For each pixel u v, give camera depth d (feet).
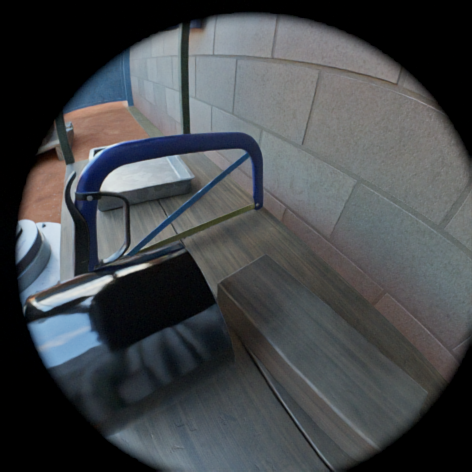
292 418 0.725
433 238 1.222
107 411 0.389
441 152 1.021
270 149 2.255
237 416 0.700
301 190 2.081
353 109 1.371
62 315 0.406
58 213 2.812
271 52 1.740
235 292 0.810
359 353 0.689
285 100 1.838
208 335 0.510
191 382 0.512
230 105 2.576
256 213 1.614
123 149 0.742
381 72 1.104
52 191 3.204
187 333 0.484
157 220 1.414
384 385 0.614
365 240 1.664
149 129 5.889
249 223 1.513
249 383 0.787
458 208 1.049
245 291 0.819
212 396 0.738
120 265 0.549
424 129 1.053
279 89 1.844
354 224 1.704
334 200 1.797
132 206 1.495
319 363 0.653
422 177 1.166
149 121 6.542
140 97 6.814
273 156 2.254
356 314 1.069
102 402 0.382
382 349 0.940
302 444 0.651
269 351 0.723
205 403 0.718
